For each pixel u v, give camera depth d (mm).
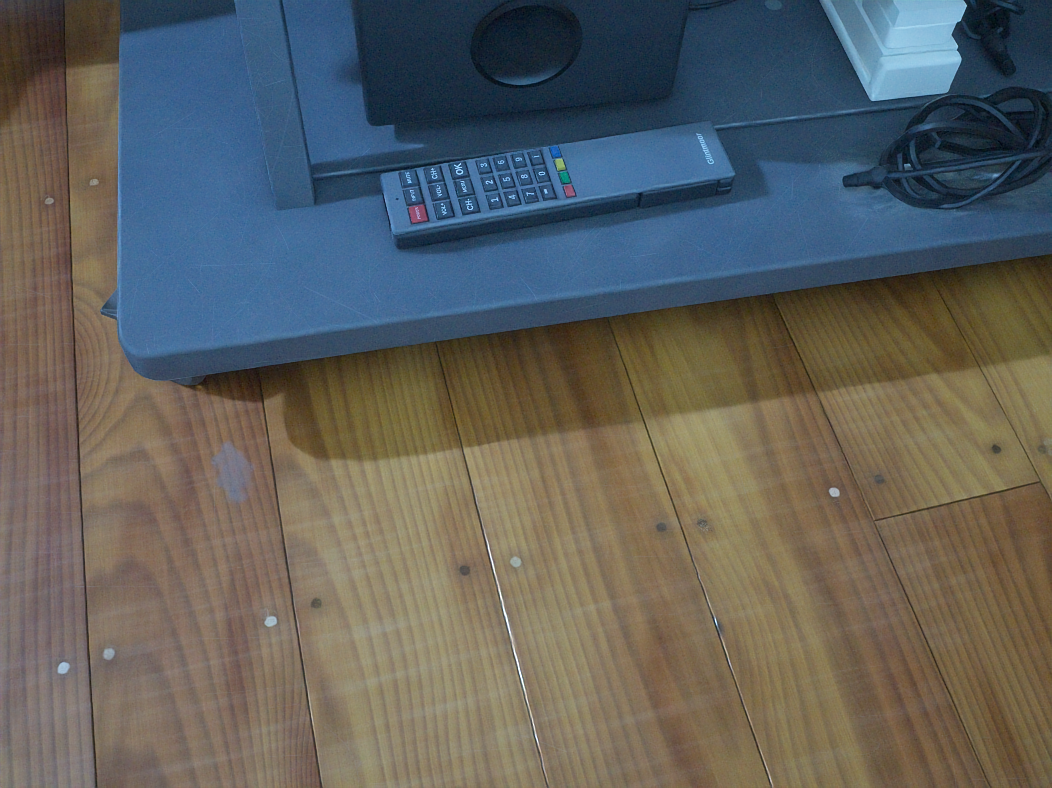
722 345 752
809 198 691
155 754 598
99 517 672
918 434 718
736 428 717
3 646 628
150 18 765
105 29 903
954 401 733
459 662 631
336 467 695
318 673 625
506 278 651
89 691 616
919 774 603
